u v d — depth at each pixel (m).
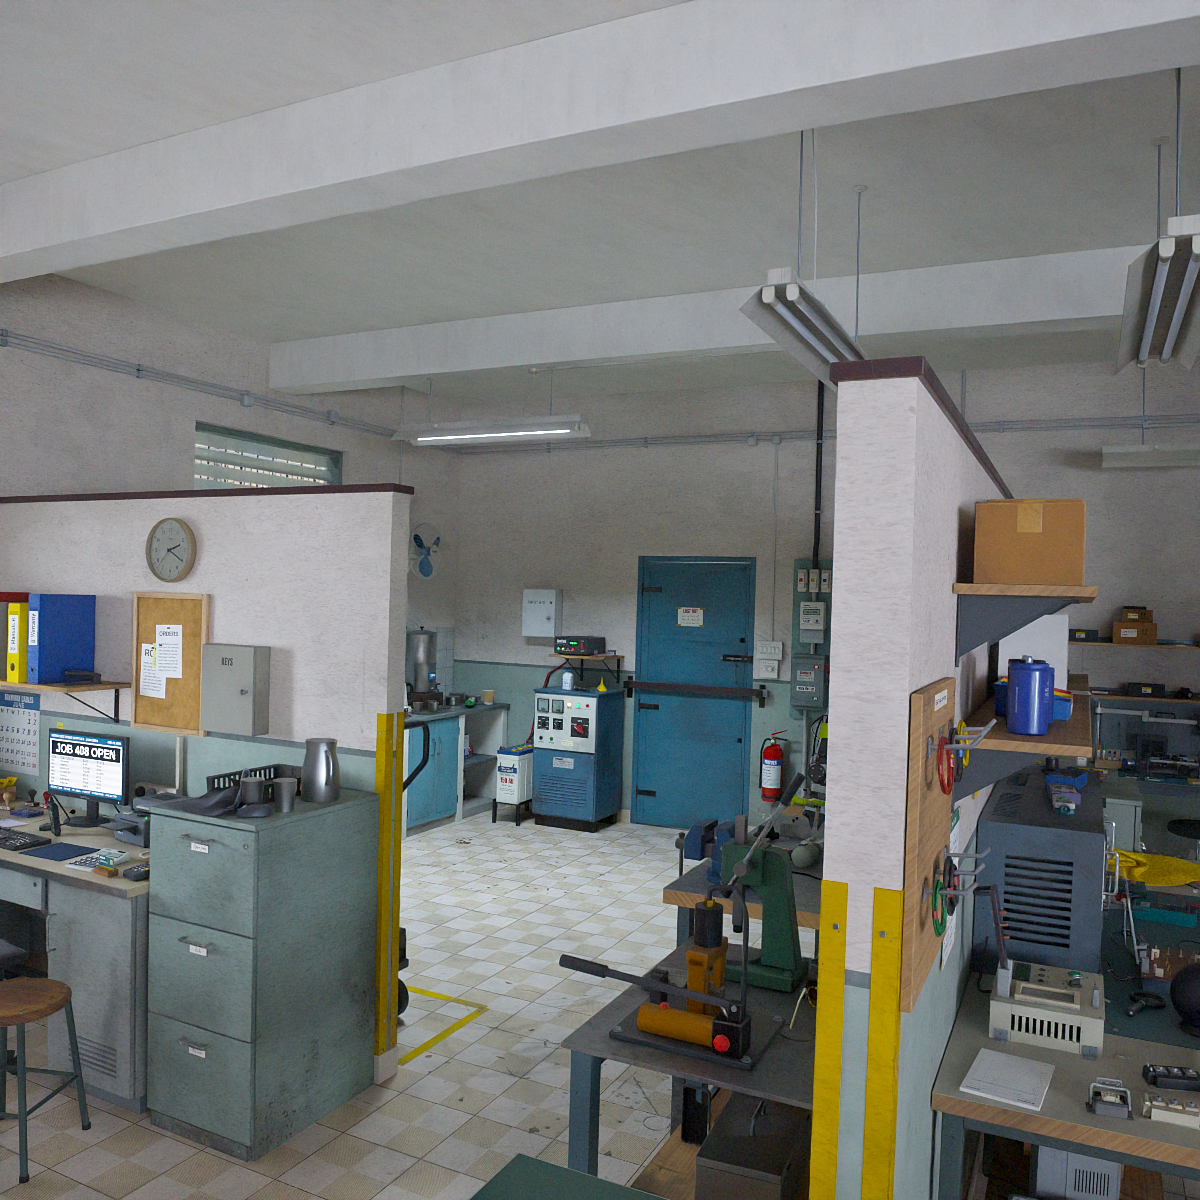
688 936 2.912
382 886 3.495
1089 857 2.461
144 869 3.254
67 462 5.201
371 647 3.525
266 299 5.488
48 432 5.098
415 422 7.900
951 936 2.110
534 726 7.552
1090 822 2.576
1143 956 2.593
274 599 3.730
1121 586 6.241
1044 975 2.329
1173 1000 2.231
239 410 6.260
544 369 5.674
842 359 3.708
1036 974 2.339
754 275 4.862
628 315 5.330
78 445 5.256
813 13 2.466
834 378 1.543
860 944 1.530
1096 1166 2.324
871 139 3.380
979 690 2.536
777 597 7.235
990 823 2.565
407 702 7.531
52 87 3.146
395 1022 3.580
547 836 7.229
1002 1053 2.087
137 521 4.070
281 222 3.504
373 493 3.526
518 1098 3.431
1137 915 3.041
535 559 8.134
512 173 3.048
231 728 3.706
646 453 7.703
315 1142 3.106
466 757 7.974
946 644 1.901
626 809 7.757
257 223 3.518
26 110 3.304
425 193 3.219
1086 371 6.337
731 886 2.191
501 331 5.684
